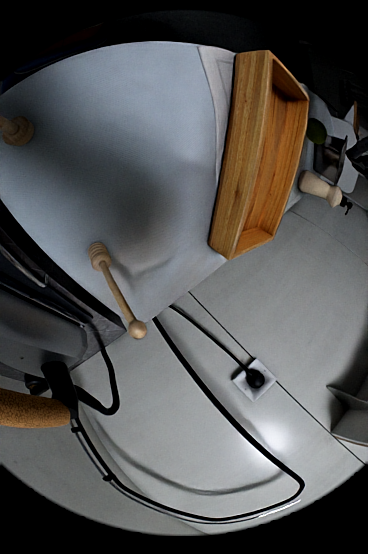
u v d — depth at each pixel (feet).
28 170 0.230
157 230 0.635
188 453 0.738
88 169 0.344
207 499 0.350
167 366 1.237
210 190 0.664
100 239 0.506
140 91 0.253
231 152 0.520
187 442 0.808
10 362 0.288
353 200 1.856
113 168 0.387
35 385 0.557
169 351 1.313
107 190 0.420
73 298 0.605
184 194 0.601
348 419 0.425
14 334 0.284
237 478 0.486
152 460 0.709
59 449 0.417
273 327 1.236
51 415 0.236
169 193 0.560
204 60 0.213
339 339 0.963
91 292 0.615
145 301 0.865
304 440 0.551
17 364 0.314
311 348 1.026
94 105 0.224
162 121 0.360
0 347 0.245
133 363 1.294
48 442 0.399
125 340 1.439
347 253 1.410
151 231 0.621
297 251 1.611
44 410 0.226
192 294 1.594
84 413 1.001
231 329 1.319
